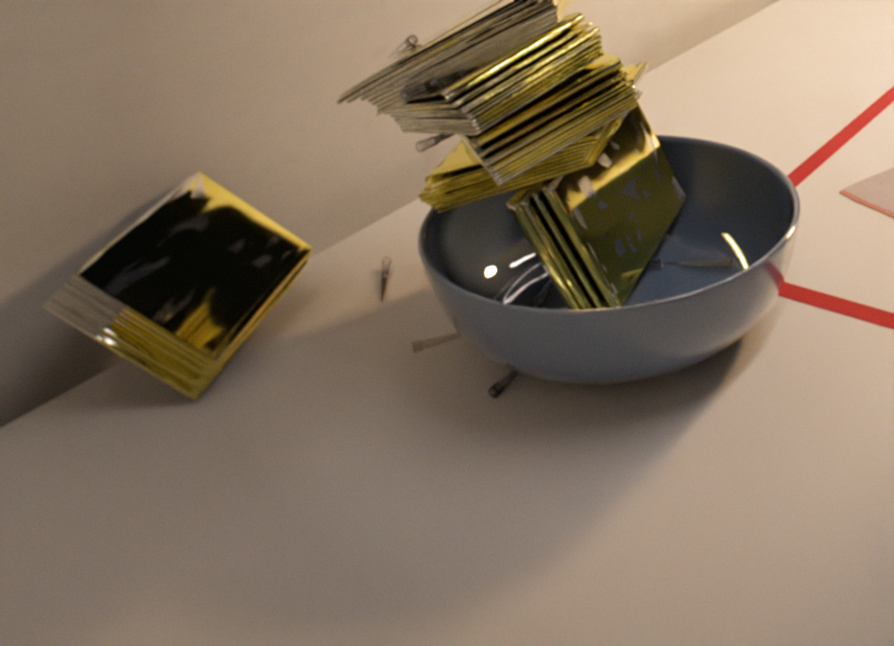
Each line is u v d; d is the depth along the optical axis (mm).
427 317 698
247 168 767
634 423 592
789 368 637
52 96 639
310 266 764
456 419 598
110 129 673
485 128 583
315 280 746
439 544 510
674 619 466
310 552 507
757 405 604
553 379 594
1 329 633
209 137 736
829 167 905
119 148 680
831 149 940
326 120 823
